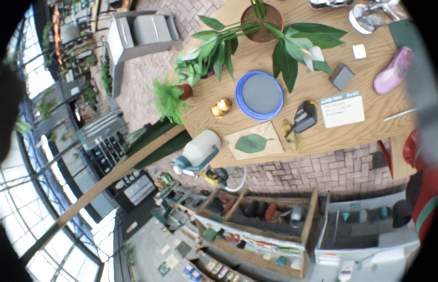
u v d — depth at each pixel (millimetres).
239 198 2309
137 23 995
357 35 164
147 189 7892
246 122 580
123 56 1124
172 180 4964
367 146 848
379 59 149
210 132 718
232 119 617
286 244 1063
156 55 1967
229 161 795
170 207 4455
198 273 1650
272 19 238
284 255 1264
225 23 380
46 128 5543
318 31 152
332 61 261
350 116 299
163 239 3221
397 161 254
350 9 128
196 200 3447
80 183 7682
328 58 265
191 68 395
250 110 524
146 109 3265
